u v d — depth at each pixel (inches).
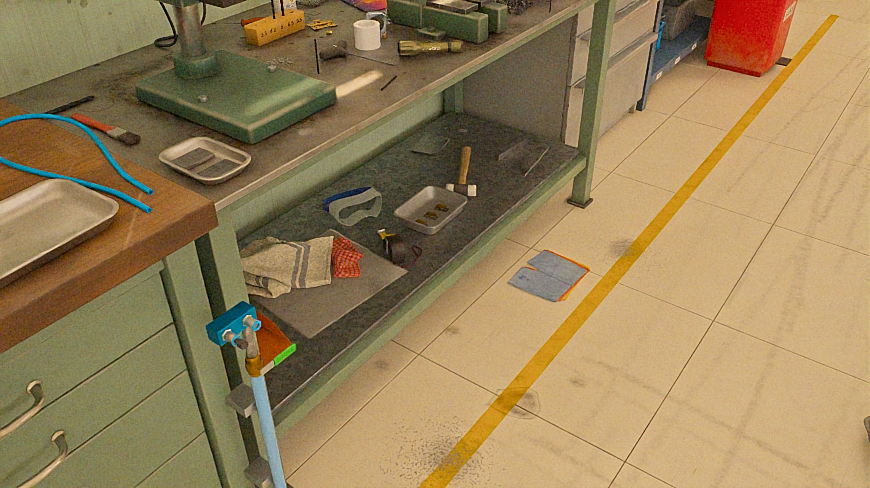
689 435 68.46
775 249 92.38
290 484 64.34
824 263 89.93
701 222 97.43
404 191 88.26
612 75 108.14
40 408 35.95
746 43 134.39
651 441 67.93
